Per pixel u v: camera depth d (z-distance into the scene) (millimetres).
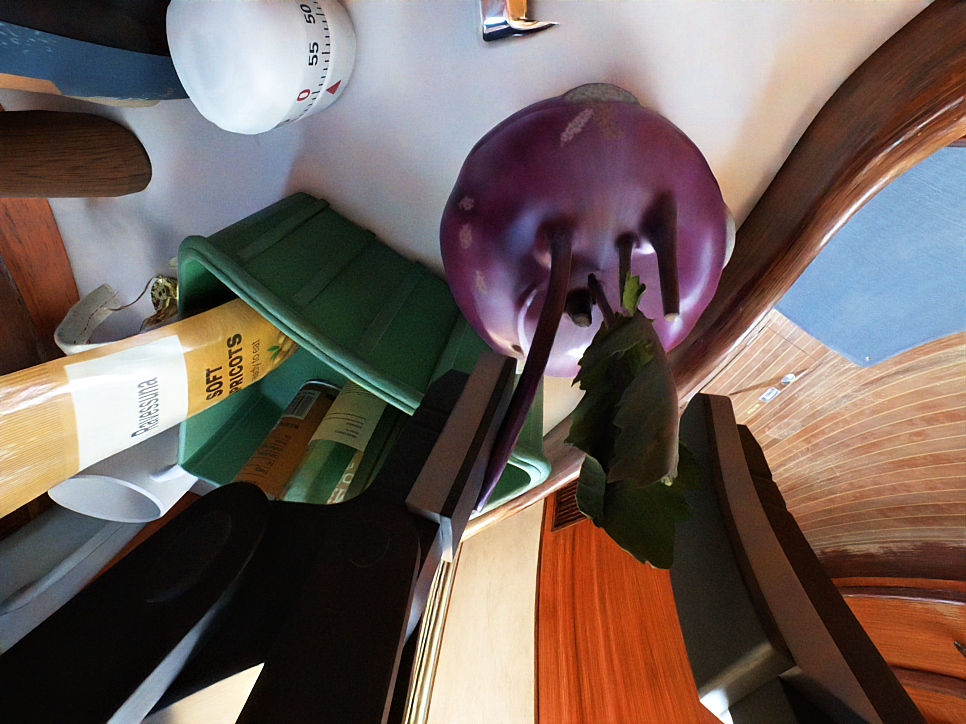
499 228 104
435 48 153
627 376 76
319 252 157
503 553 1406
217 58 101
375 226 192
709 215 102
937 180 880
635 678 724
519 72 152
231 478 214
